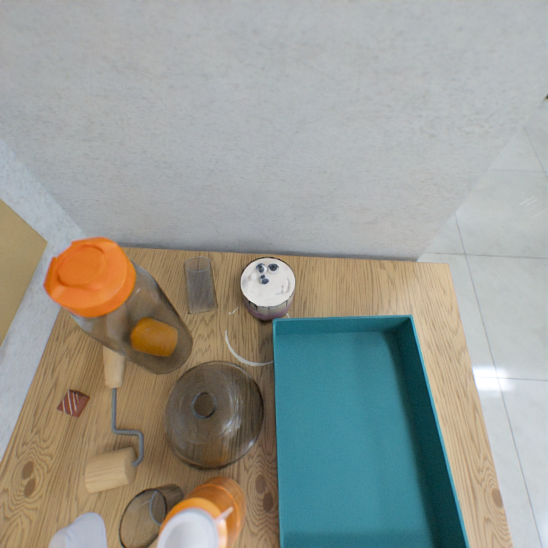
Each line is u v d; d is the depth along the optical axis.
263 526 0.351
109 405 0.406
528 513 1.102
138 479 0.370
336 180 0.386
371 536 0.345
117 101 0.310
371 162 0.360
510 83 0.277
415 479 0.369
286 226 0.472
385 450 0.383
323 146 0.344
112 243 0.258
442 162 0.355
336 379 0.420
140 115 0.323
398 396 0.411
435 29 0.245
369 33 0.249
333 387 0.415
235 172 0.383
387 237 0.483
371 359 0.433
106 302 0.246
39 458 0.378
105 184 0.413
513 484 1.141
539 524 1.088
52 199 0.442
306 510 0.355
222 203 0.434
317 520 0.351
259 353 0.439
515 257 1.582
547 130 2.020
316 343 0.442
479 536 0.349
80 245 0.239
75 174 0.400
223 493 0.285
